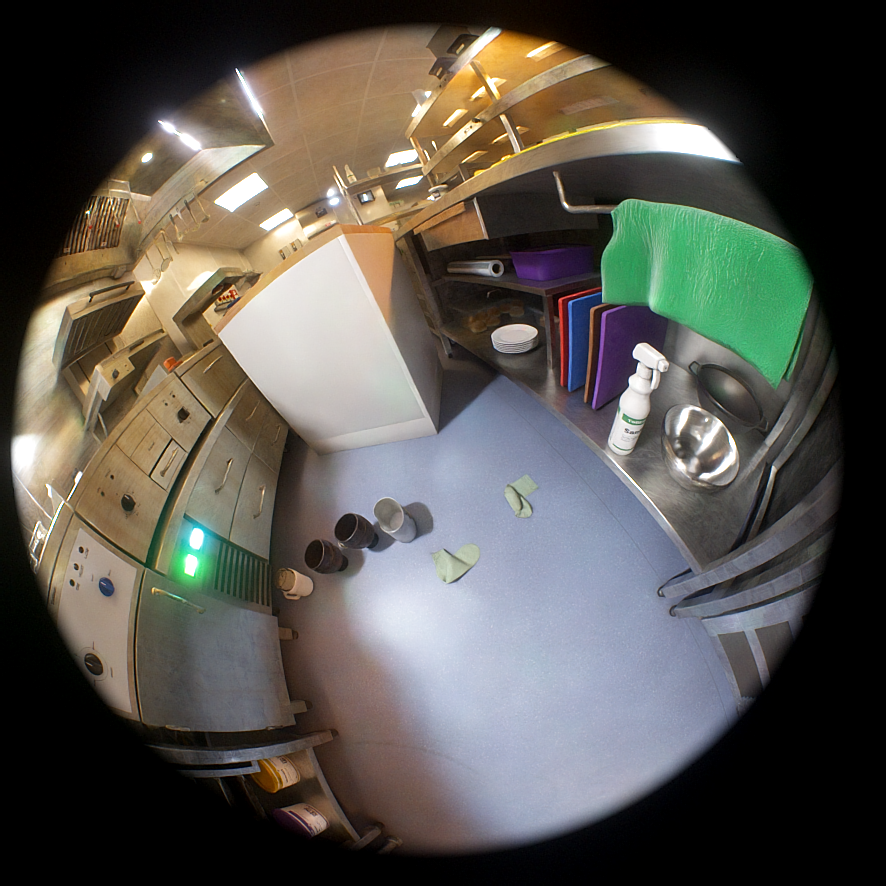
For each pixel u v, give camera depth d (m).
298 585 0.669
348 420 1.069
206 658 0.217
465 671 0.434
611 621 0.380
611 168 0.110
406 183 3.283
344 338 0.750
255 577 0.616
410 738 0.294
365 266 0.596
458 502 0.823
